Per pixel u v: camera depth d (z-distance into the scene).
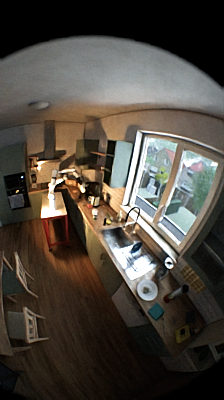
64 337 1.153
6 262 1.500
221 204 0.412
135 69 0.210
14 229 2.857
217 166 0.558
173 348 0.455
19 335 0.775
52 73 0.288
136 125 1.199
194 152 0.742
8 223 2.972
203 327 0.525
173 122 0.720
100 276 1.928
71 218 3.261
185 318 0.685
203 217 0.852
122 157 1.471
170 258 1.184
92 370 0.696
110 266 1.489
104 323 1.400
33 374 0.428
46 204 2.235
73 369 0.690
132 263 1.353
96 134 2.226
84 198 2.569
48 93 0.644
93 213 2.067
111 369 0.704
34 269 2.056
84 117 1.924
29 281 1.834
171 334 0.603
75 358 0.871
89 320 1.433
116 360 0.847
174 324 0.689
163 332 0.647
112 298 1.602
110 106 1.104
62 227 3.122
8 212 2.729
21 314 1.023
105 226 1.870
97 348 1.043
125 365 0.746
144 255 1.458
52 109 1.242
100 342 1.130
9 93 0.385
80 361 0.832
